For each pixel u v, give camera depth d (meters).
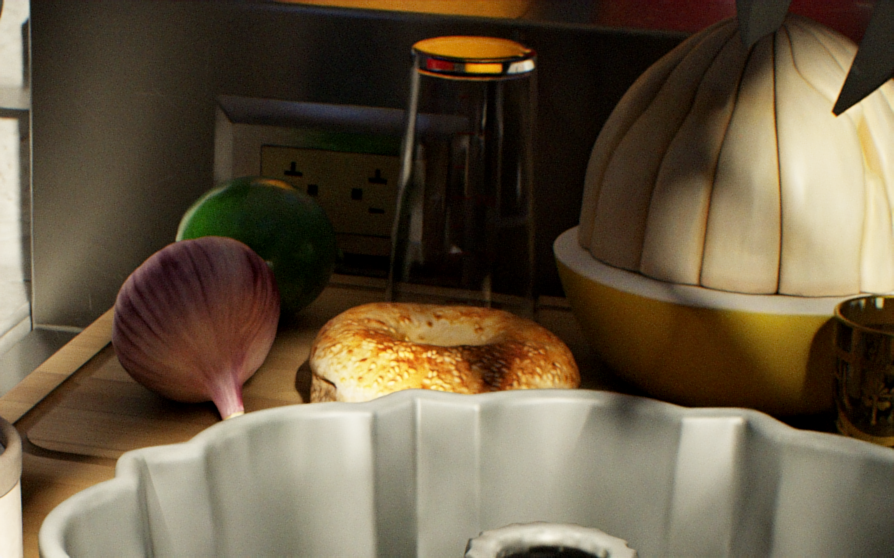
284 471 0.711
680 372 0.858
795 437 0.692
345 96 1.047
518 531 0.621
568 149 1.028
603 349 0.886
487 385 0.832
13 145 1.208
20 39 1.142
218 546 0.689
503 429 0.724
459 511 0.727
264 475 0.707
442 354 0.838
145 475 0.675
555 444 0.728
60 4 1.068
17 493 0.556
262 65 1.052
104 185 1.090
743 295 0.838
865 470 0.682
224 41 1.053
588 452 0.727
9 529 0.552
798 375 0.846
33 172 1.097
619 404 0.721
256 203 0.952
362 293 1.024
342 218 1.058
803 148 0.829
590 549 0.617
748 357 0.842
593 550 0.616
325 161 1.052
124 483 0.654
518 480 0.729
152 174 1.082
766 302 0.833
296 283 0.956
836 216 0.831
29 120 1.202
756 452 0.704
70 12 1.068
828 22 1.029
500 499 0.728
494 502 0.727
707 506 0.715
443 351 0.839
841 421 0.794
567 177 1.032
